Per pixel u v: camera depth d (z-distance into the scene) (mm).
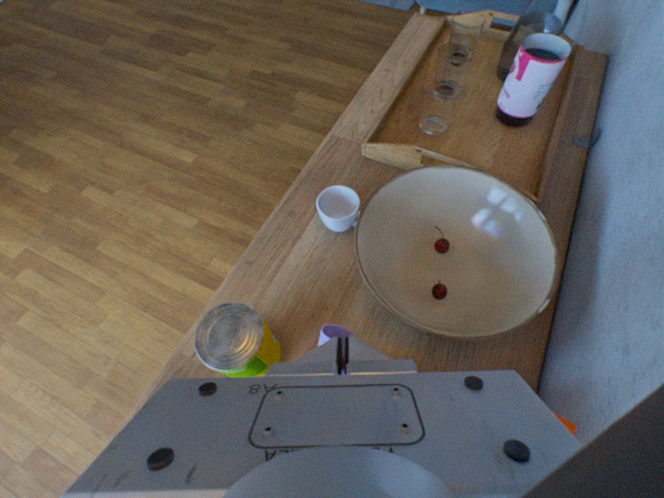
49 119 1928
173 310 1364
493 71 725
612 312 347
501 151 616
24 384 1244
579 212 549
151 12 2445
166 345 1298
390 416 100
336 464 67
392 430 94
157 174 1709
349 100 1932
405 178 481
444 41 781
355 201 528
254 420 99
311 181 603
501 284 468
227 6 2456
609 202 457
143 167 1734
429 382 116
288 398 109
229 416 101
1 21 2446
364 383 117
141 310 1367
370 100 701
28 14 2479
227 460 85
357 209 503
